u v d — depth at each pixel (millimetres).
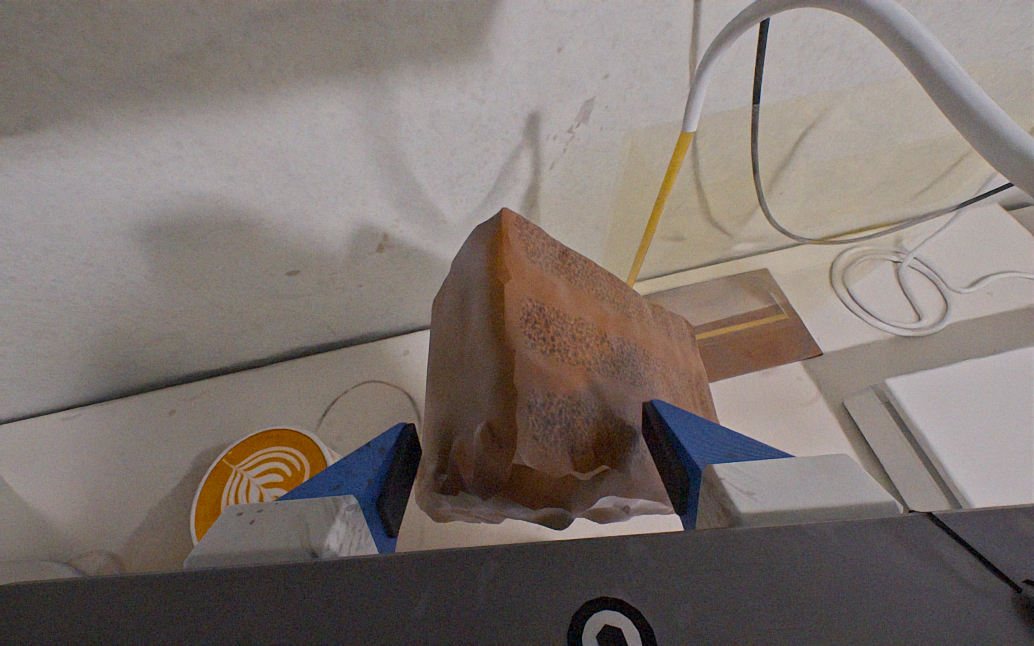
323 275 337
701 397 138
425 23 196
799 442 360
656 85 255
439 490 84
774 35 244
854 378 385
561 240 371
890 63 282
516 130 260
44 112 192
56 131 200
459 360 90
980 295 421
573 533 334
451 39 205
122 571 335
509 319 79
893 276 437
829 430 364
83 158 214
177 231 267
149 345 365
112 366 380
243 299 340
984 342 397
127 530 350
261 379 412
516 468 64
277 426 275
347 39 194
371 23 191
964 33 274
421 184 279
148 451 382
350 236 306
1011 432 300
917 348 397
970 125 78
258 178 247
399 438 92
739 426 369
